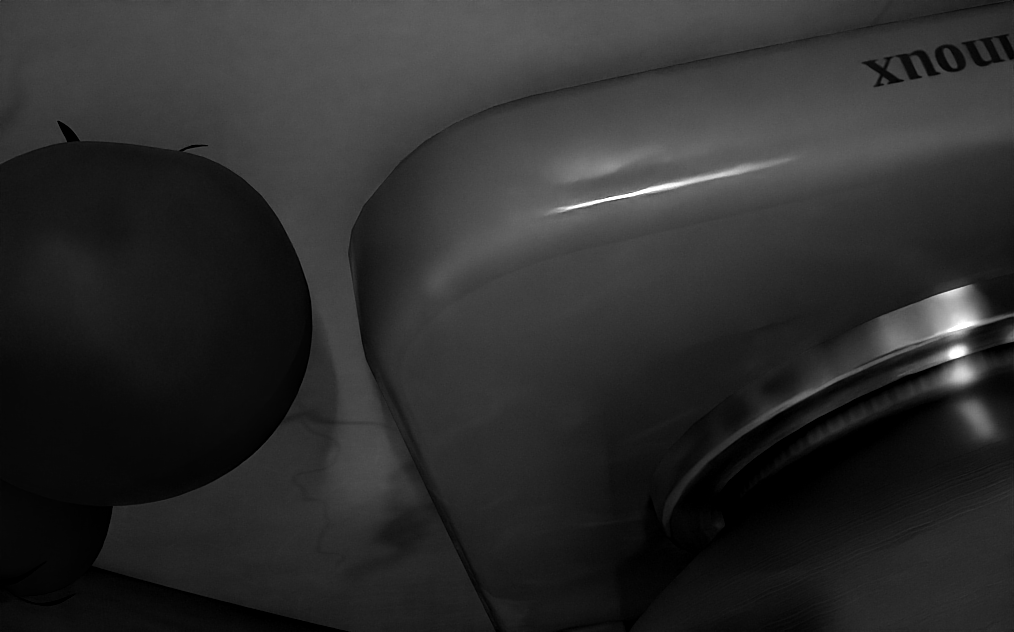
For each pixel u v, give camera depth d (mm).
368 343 196
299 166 199
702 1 184
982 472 174
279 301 167
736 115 177
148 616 348
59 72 169
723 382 218
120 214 153
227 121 186
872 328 209
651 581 320
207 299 156
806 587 178
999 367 212
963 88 175
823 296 198
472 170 179
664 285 186
